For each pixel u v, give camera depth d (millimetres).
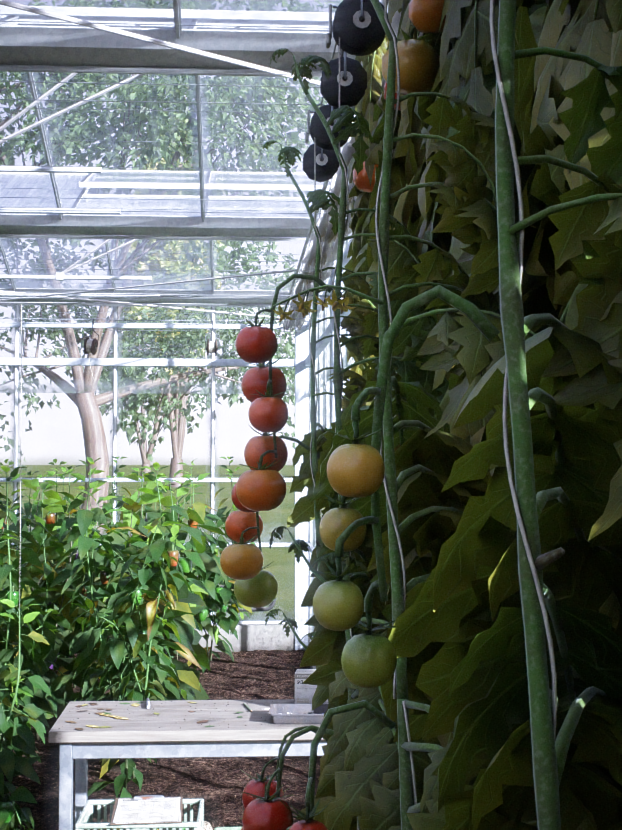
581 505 689
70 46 4140
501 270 619
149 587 5614
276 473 1603
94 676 5648
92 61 4197
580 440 705
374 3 1194
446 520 1198
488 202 1123
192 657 6213
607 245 677
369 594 628
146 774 6343
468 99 1378
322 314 9385
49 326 10506
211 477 10602
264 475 1589
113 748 4138
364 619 1563
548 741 582
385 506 1330
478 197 1120
